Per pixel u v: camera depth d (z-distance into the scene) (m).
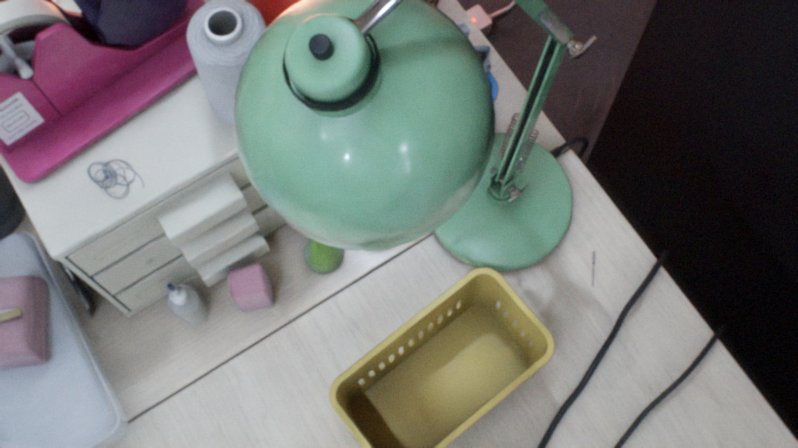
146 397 0.894
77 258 0.752
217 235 0.825
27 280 0.807
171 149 0.757
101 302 0.927
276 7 0.861
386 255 0.937
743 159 1.130
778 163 1.063
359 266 0.934
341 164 0.473
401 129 0.470
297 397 0.891
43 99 0.722
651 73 1.245
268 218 0.910
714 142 1.176
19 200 0.944
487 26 1.826
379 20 0.449
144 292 0.888
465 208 0.927
